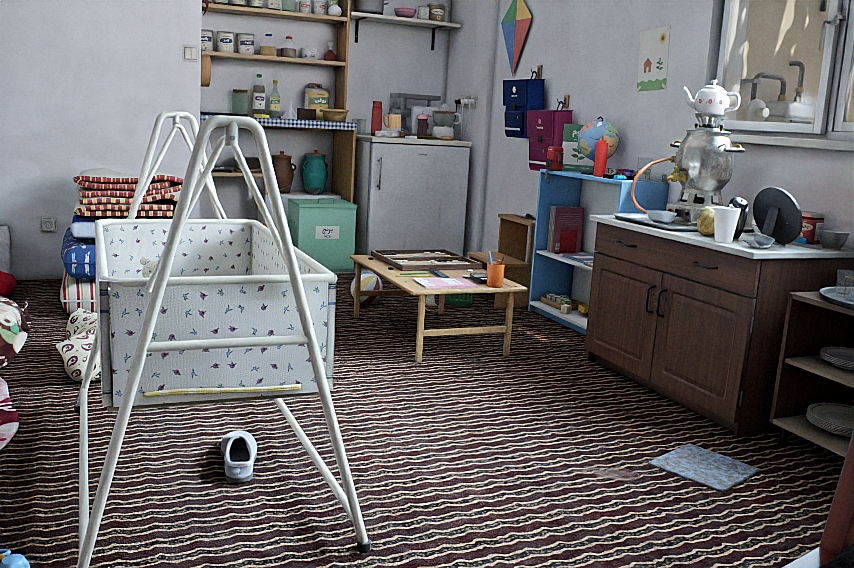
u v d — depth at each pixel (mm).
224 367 1639
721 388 2627
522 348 3505
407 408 2688
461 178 5189
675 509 2064
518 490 2126
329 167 5443
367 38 5359
